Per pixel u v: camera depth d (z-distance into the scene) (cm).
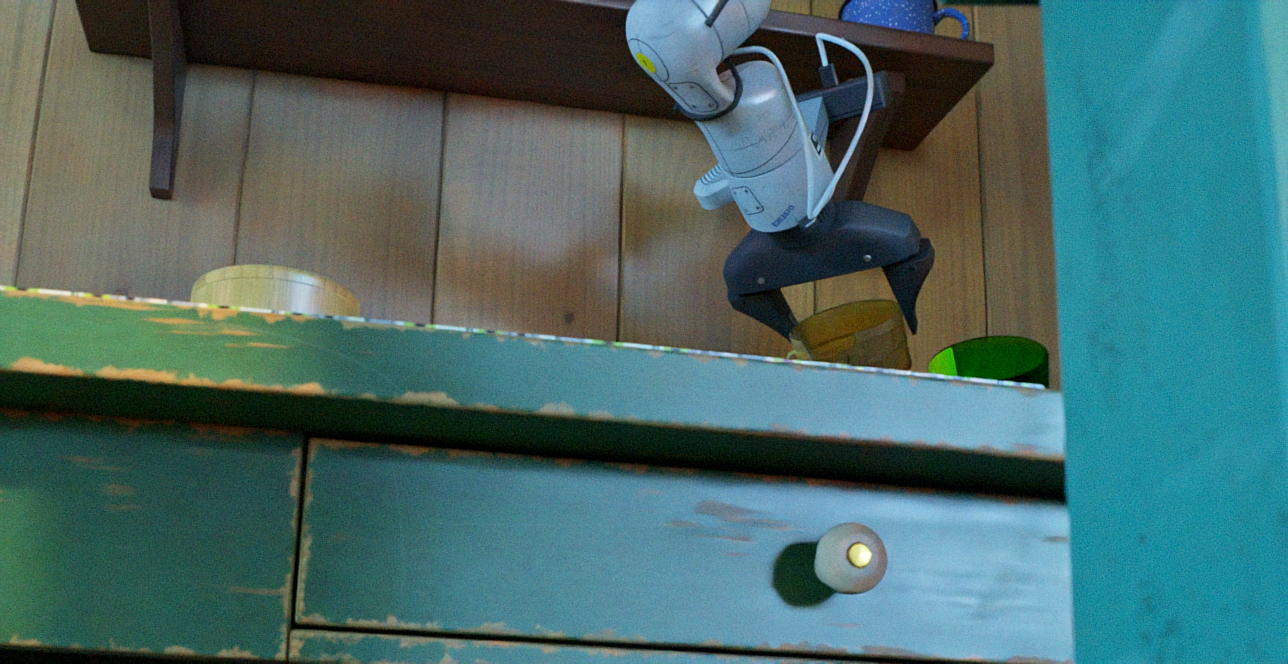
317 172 118.8
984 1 31.4
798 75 117.1
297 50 116.0
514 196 121.7
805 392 55.2
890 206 128.5
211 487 55.3
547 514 57.5
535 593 56.7
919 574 60.0
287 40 114.5
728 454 57.9
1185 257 20.9
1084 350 26.1
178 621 54.1
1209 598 19.8
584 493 57.9
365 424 55.3
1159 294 22.1
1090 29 25.8
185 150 117.0
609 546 57.7
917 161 130.0
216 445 55.7
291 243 117.1
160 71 110.5
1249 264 18.5
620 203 123.6
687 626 57.6
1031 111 133.6
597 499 58.0
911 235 99.6
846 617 59.0
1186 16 20.9
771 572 58.8
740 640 57.9
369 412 53.5
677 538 58.3
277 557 55.3
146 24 112.5
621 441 56.4
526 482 57.6
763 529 59.1
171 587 54.3
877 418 55.5
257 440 56.0
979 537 60.9
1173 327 21.4
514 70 118.2
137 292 113.8
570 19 109.9
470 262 119.7
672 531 58.3
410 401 52.2
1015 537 61.2
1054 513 61.8
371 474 56.4
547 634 56.5
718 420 54.2
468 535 56.7
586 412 53.3
